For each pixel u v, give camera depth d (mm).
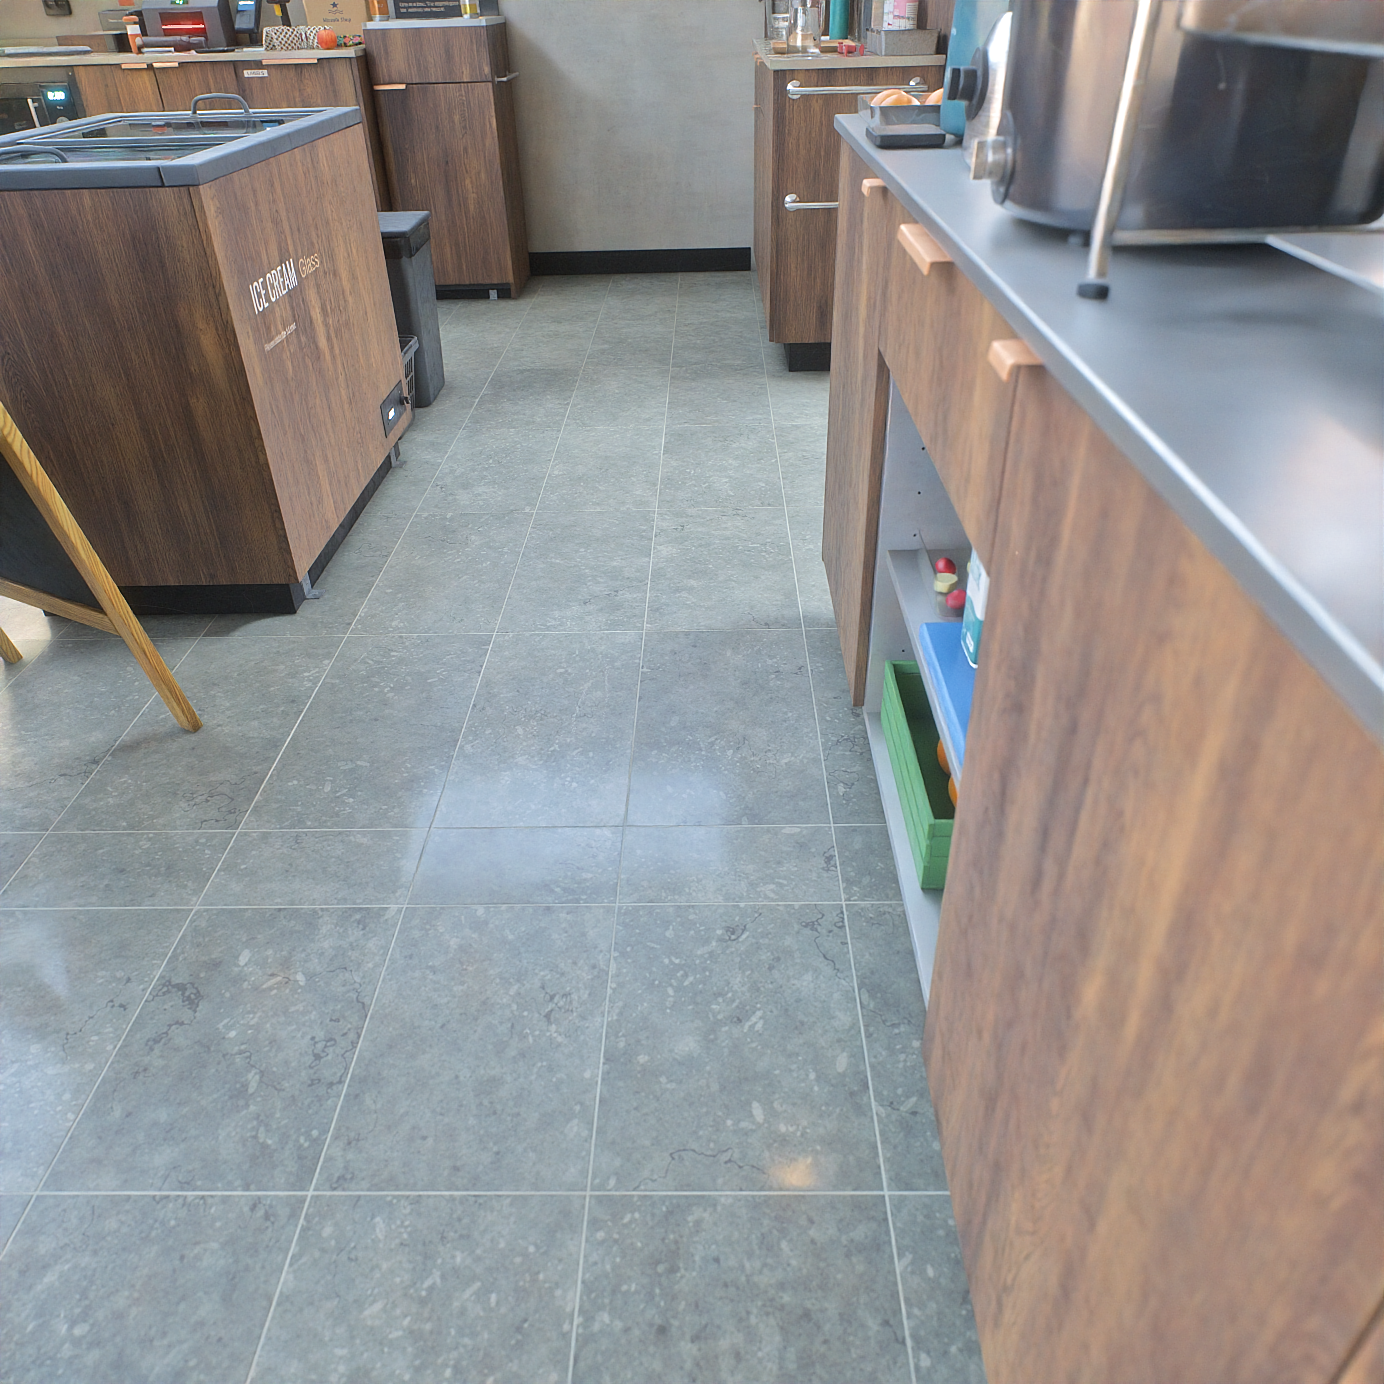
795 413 3239
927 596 1423
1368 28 439
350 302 2513
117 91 4006
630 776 1769
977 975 904
